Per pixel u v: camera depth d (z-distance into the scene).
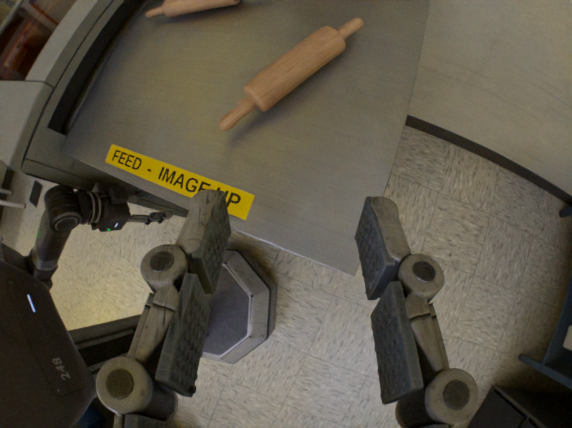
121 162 0.363
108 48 0.429
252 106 0.306
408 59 0.303
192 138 0.343
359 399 1.085
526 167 0.972
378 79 0.307
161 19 0.404
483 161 1.124
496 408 0.768
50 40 0.345
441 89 0.854
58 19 0.488
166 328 0.067
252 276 1.054
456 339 1.039
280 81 0.291
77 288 1.480
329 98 0.315
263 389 1.178
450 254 1.106
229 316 0.999
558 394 0.805
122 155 0.365
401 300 0.073
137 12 0.439
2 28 0.568
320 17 0.337
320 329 1.175
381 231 0.093
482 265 1.064
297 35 0.338
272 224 0.306
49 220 0.377
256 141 0.324
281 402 1.151
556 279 0.945
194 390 0.069
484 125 0.903
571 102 0.490
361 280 1.173
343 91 0.313
